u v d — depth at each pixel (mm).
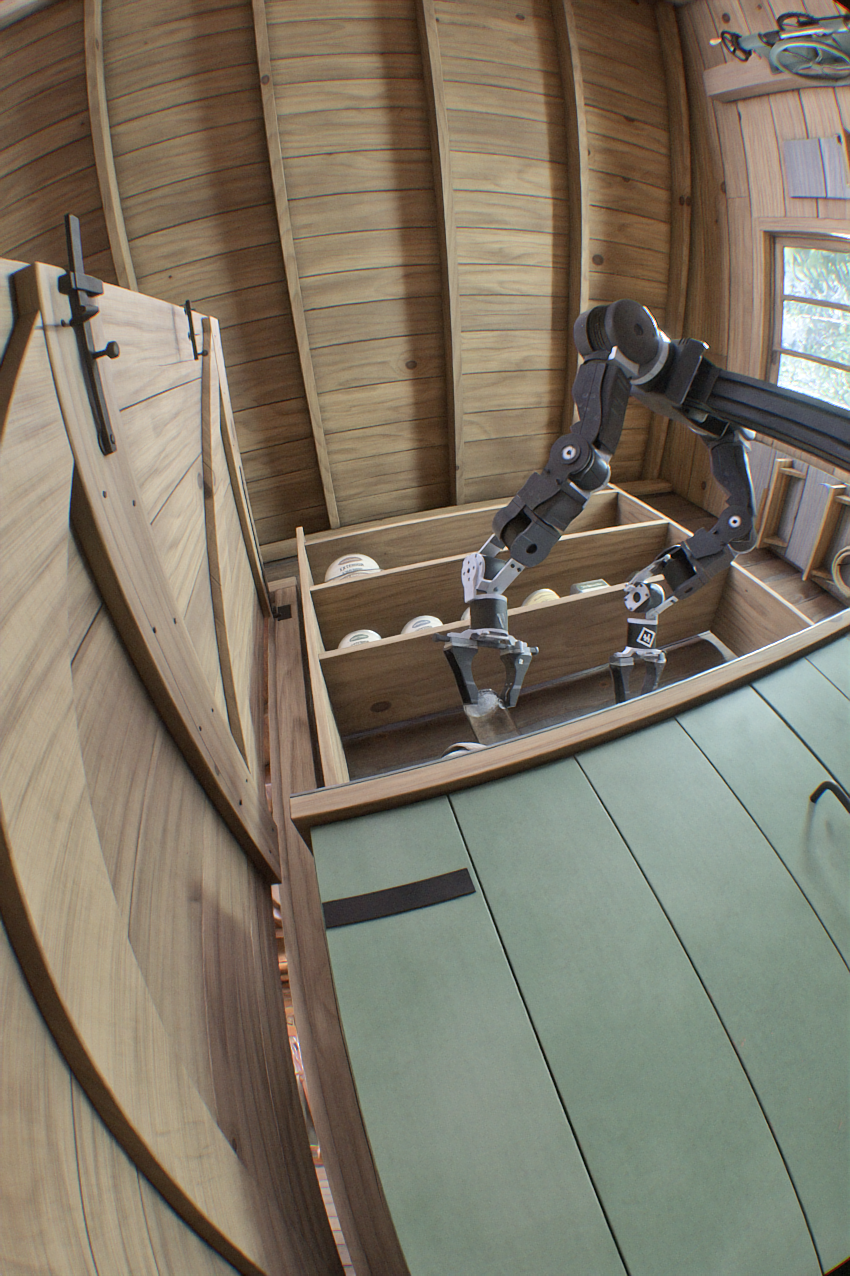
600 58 646
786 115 418
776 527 1411
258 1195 162
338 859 381
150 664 385
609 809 385
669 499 1967
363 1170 319
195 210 974
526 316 1499
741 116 577
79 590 298
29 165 604
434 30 558
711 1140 129
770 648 499
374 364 1536
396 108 841
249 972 446
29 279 178
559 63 690
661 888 312
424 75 737
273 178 916
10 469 187
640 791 393
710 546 627
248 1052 339
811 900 254
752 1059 170
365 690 957
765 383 413
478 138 956
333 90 754
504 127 924
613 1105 180
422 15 508
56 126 538
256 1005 422
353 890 356
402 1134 187
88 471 286
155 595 415
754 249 965
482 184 1095
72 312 237
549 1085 204
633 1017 232
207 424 796
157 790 373
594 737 444
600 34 544
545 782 421
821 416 343
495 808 407
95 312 227
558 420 1856
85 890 192
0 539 179
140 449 458
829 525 1114
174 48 469
